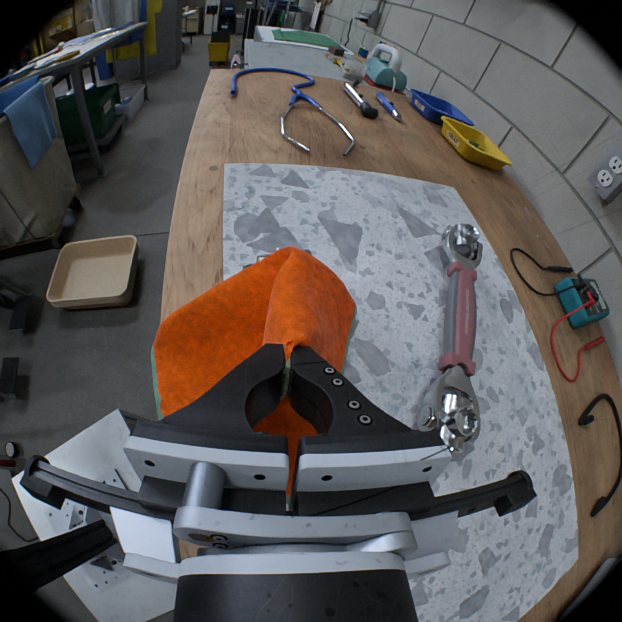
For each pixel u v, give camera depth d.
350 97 0.504
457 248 0.288
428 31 0.634
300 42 0.956
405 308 0.254
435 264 0.292
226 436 0.065
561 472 0.204
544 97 0.376
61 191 0.979
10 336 0.852
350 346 0.224
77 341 0.957
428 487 0.069
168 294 0.212
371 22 0.880
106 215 1.279
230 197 0.273
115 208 1.313
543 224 0.453
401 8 0.700
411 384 0.219
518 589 0.136
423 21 0.631
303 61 0.741
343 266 0.260
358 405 0.096
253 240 0.252
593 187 0.317
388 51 0.654
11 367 0.718
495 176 0.488
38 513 0.328
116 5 1.057
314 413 0.112
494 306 0.286
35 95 0.513
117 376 0.947
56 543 0.215
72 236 1.171
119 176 1.435
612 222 0.319
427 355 0.235
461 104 0.637
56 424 0.780
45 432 0.748
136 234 1.264
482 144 0.534
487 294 0.292
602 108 0.252
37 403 0.785
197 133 0.326
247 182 0.289
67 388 0.860
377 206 0.316
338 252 0.267
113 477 0.432
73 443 0.442
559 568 0.145
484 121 0.578
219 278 0.229
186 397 0.178
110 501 0.054
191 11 2.669
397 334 0.239
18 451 0.659
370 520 0.050
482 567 0.150
